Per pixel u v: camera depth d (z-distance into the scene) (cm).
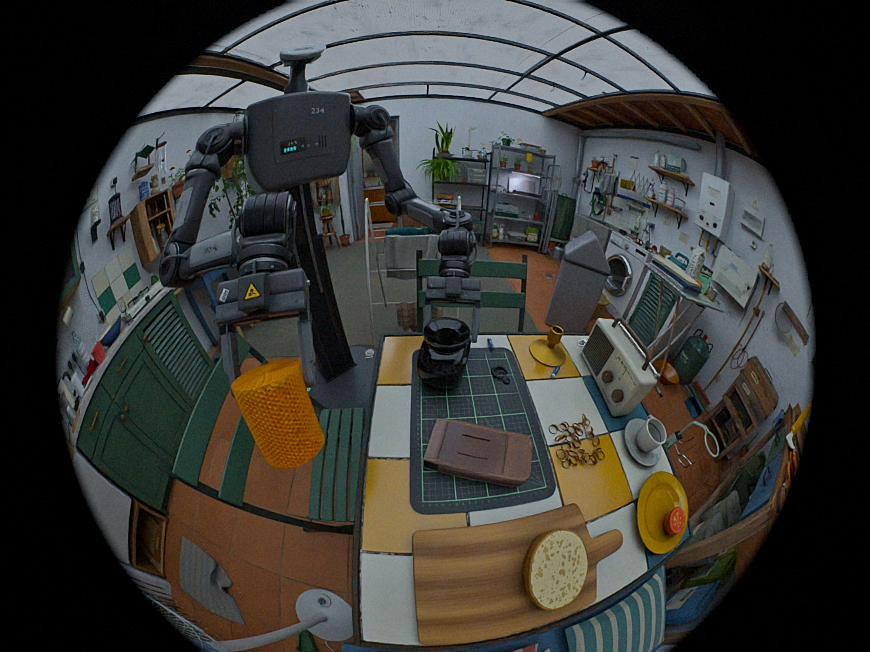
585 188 261.3
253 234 19.6
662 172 107.1
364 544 24.9
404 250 129.2
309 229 65.0
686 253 122.6
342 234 339.0
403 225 286.6
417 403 43.7
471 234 49.1
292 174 37.5
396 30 41.6
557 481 32.1
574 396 45.1
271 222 19.8
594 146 201.5
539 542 21.5
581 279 147.3
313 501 49.5
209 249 23.9
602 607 22.3
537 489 31.1
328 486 53.4
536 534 24.5
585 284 147.8
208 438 30.8
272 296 20.4
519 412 42.3
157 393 66.8
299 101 24.8
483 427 35.6
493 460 31.5
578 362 52.8
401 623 15.8
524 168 272.0
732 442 64.3
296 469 94.5
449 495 31.1
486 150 255.4
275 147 30.1
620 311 189.5
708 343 100.0
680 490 23.0
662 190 117.6
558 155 248.4
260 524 68.9
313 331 87.1
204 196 24.1
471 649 20.8
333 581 57.3
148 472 43.9
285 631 19.6
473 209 292.6
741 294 59.6
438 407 43.2
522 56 67.0
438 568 21.7
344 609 46.9
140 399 51.7
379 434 38.9
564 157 249.1
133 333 48.0
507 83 129.8
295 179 38.8
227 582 36.9
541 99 150.4
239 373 20.9
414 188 297.6
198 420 29.9
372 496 30.7
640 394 34.3
